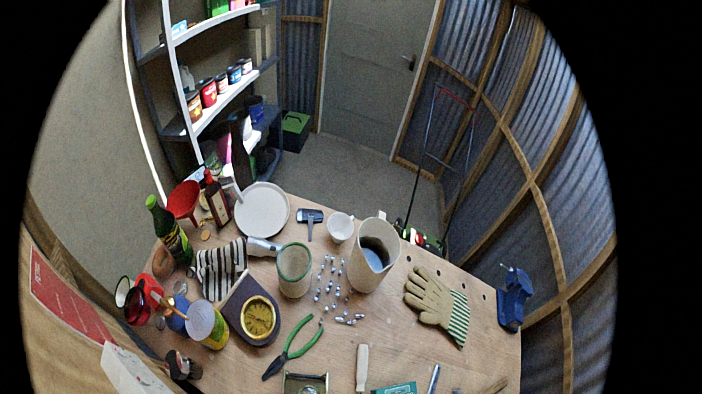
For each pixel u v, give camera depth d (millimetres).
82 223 389
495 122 1004
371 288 517
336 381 460
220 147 1070
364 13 1056
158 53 365
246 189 604
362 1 965
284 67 1701
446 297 539
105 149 420
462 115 1411
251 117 1301
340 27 1227
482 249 1111
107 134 400
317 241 593
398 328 519
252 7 618
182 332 413
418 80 1329
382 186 1945
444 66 1103
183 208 520
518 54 437
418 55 1182
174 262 504
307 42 1436
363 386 440
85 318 176
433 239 1566
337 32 1275
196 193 514
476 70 984
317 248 584
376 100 1704
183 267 526
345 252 588
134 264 803
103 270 573
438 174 1971
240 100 1336
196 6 475
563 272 363
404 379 470
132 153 599
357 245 443
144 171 721
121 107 418
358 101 1781
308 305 522
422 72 1253
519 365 486
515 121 725
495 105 955
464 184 1417
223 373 439
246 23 912
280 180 1849
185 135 703
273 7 1064
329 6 1046
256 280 534
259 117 1329
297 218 601
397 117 1755
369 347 495
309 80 1770
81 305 190
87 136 282
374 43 1260
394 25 1054
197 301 395
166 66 561
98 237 510
